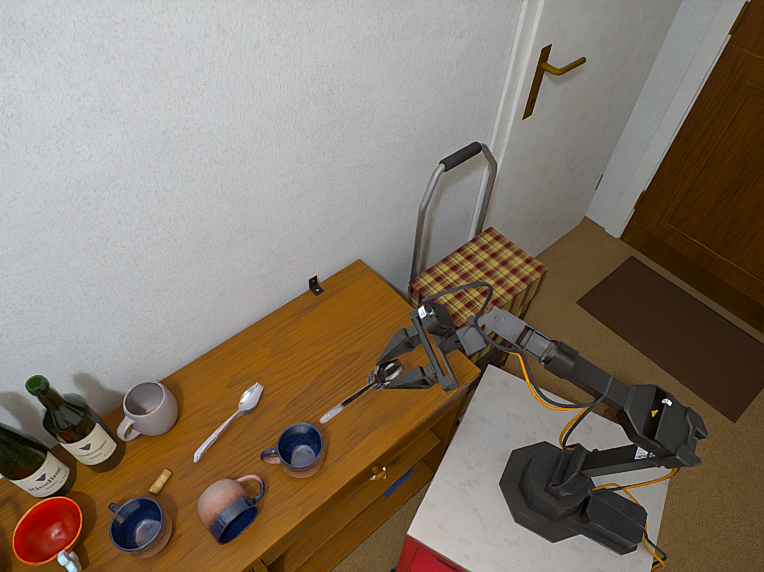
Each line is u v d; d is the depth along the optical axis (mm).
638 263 2392
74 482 1027
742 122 1837
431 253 1719
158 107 794
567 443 1258
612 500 1126
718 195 2026
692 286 2309
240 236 1081
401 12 998
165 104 799
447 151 1404
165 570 938
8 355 887
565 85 1562
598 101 1792
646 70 1906
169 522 948
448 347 875
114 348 1040
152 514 983
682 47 1877
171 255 990
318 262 1324
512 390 1340
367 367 1204
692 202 2119
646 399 837
